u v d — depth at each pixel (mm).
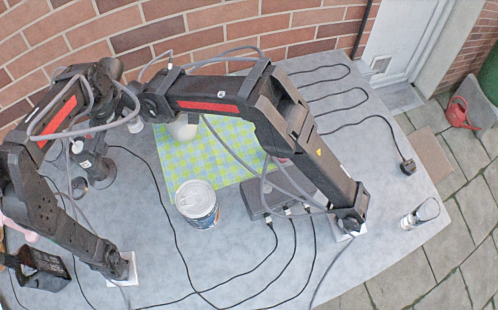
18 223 287
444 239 1379
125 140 792
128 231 660
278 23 854
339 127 809
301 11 837
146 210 690
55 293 554
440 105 1914
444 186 1557
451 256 1317
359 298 1254
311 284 601
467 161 1649
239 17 785
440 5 1304
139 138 795
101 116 518
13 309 499
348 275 607
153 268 616
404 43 1585
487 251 1293
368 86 902
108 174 724
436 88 1791
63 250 619
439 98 1943
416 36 1555
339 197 512
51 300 541
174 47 794
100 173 688
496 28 1317
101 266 465
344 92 879
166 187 722
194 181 613
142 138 795
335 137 799
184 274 613
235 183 730
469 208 1466
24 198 257
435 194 704
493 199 1483
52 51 606
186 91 449
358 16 928
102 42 669
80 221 665
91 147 554
